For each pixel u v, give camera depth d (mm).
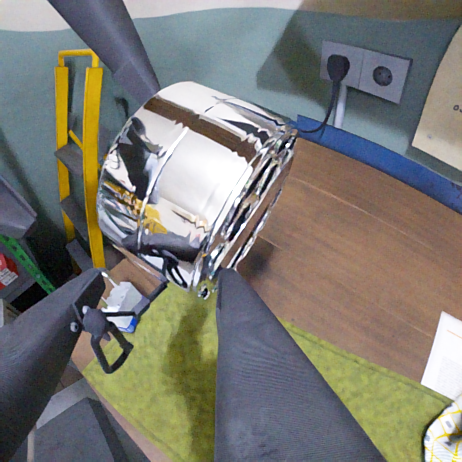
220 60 656
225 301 79
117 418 238
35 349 54
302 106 600
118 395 255
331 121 575
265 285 367
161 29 696
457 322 301
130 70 97
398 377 260
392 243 411
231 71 660
